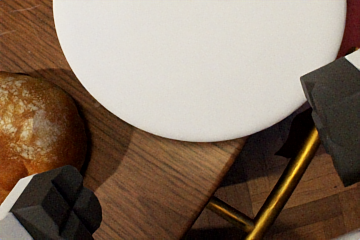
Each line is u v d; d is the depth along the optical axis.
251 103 0.168
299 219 0.963
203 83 0.166
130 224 0.212
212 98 0.170
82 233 0.070
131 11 0.155
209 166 0.216
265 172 1.027
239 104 0.169
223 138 0.183
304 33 0.148
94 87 0.180
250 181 1.026
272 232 0.966
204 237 0.996
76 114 0.218
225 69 0.161
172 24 0.155
